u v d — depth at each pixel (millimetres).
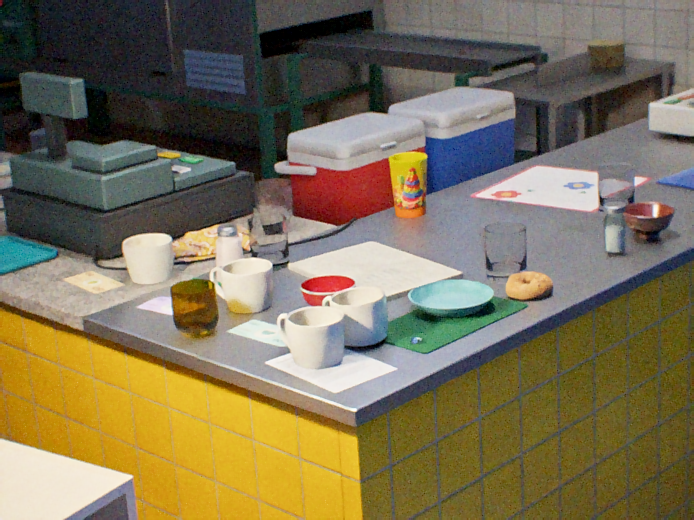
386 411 2099
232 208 3020
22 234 3000
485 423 2338
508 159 5012
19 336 2741
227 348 2313
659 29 5657
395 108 4862
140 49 6507
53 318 2574
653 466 2774
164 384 2431
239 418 2303
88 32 6759
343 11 6282
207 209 2969
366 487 2143
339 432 2132
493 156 4945
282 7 6012
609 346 2576
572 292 2469
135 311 2513
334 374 2179
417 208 2966
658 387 2733
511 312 2386
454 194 3124
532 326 2334
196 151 7656
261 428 2268
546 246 2727
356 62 5875
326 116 7157
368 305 2249
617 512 2704
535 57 5610
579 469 2576
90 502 1989
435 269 2598
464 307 2352
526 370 2397
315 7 6153
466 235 2827
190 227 2944
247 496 2346
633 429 2692
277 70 6056
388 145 4514
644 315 2647
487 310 2402
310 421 2174
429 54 5579
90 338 2560
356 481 2135
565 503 2562
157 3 6329
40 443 2797
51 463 2117
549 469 2504
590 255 2658
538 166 3312
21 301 2639
